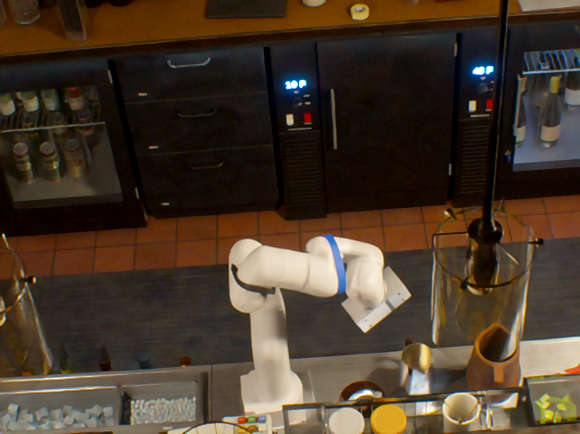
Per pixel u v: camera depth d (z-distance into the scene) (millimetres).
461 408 2382
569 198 4174
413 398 2373
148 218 4264
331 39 3536
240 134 3863
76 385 2812
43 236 4241
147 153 3913
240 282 2329
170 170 3976
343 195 4143
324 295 2347
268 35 3535
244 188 4053
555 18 3517
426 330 3807
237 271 2381
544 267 3954
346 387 2585
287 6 3613
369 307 2416
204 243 4157
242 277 2325
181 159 3939
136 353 3833
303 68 3678
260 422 2378
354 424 2347
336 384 2759
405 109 3804
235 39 3543
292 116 3821
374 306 2414
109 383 2810
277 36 3539
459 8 3544
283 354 2511
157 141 3873
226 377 2798
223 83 3697
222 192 4064
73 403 2851
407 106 3795
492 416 2408
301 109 3806
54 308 3993
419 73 3692
